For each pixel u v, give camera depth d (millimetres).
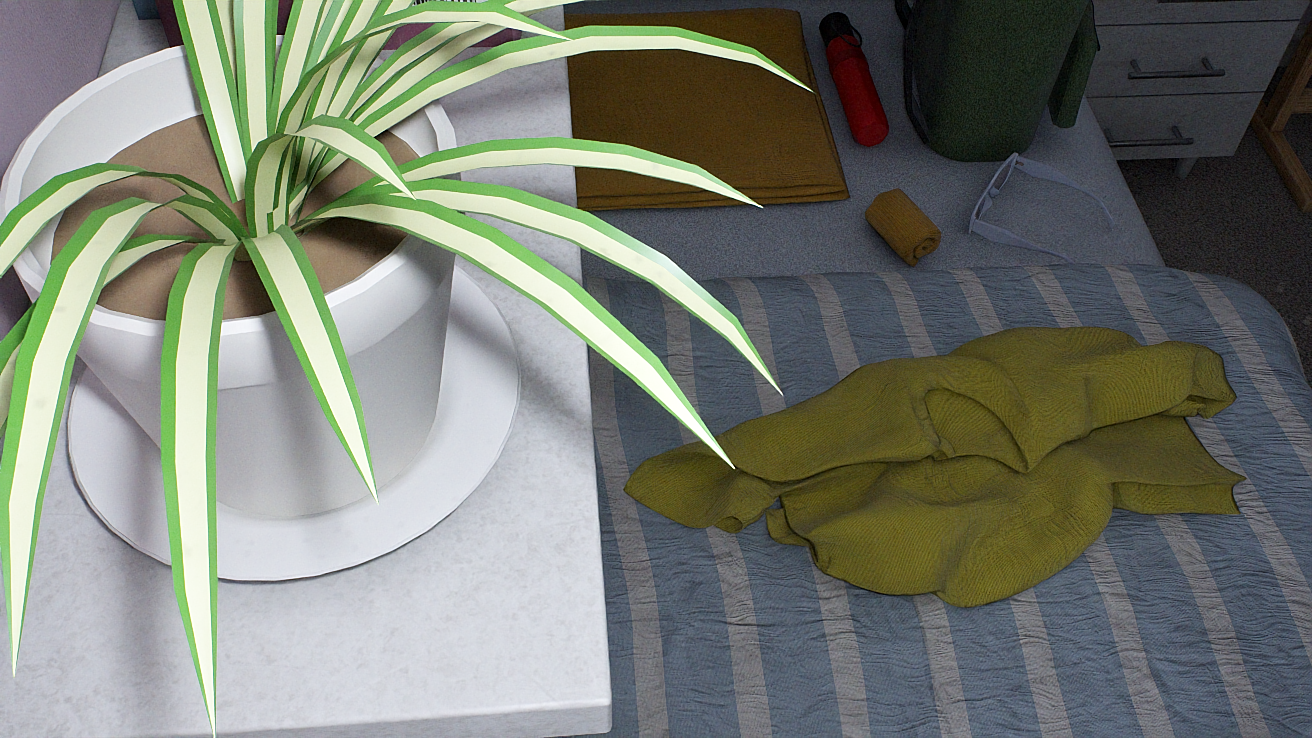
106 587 385
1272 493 1279
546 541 400
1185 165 2477
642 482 1242
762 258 1556
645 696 1120
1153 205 2453
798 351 1377
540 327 456
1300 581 1216
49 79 490
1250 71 2241
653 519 1235
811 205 1620
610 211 1601
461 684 368
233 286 345
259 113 354
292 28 338
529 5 302
